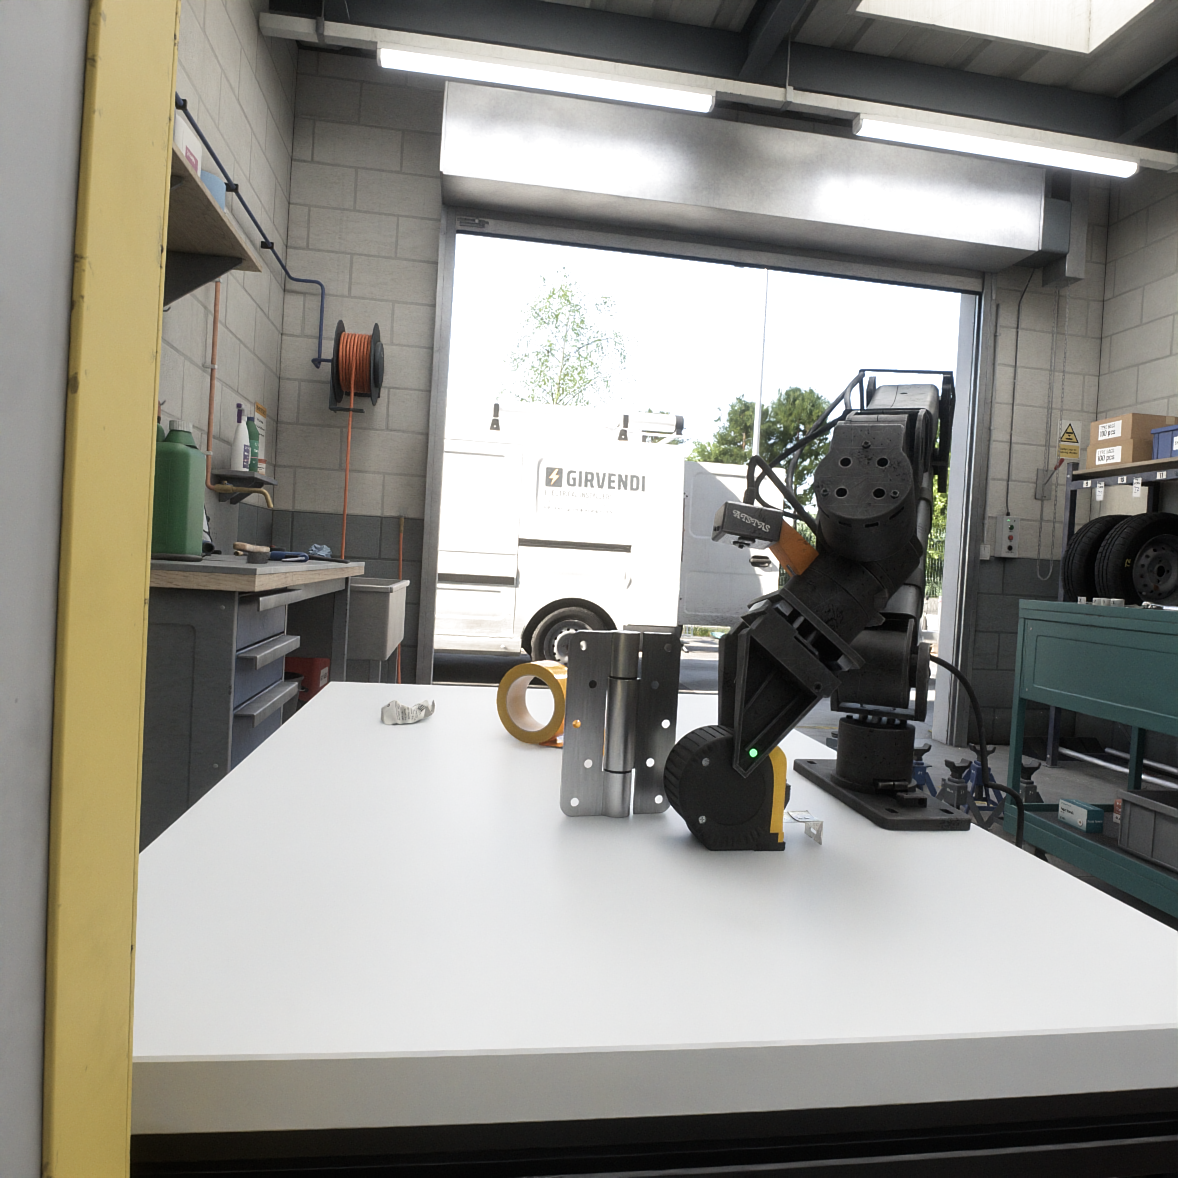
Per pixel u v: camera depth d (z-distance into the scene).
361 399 4.313
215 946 0.387
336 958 0.383
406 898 0.455
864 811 0.663
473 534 6.042
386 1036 0.323
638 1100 0.327
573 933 0.424
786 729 0.545
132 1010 0.259
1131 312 4.717
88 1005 0.226
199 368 3.012
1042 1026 0.356
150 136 0.237
